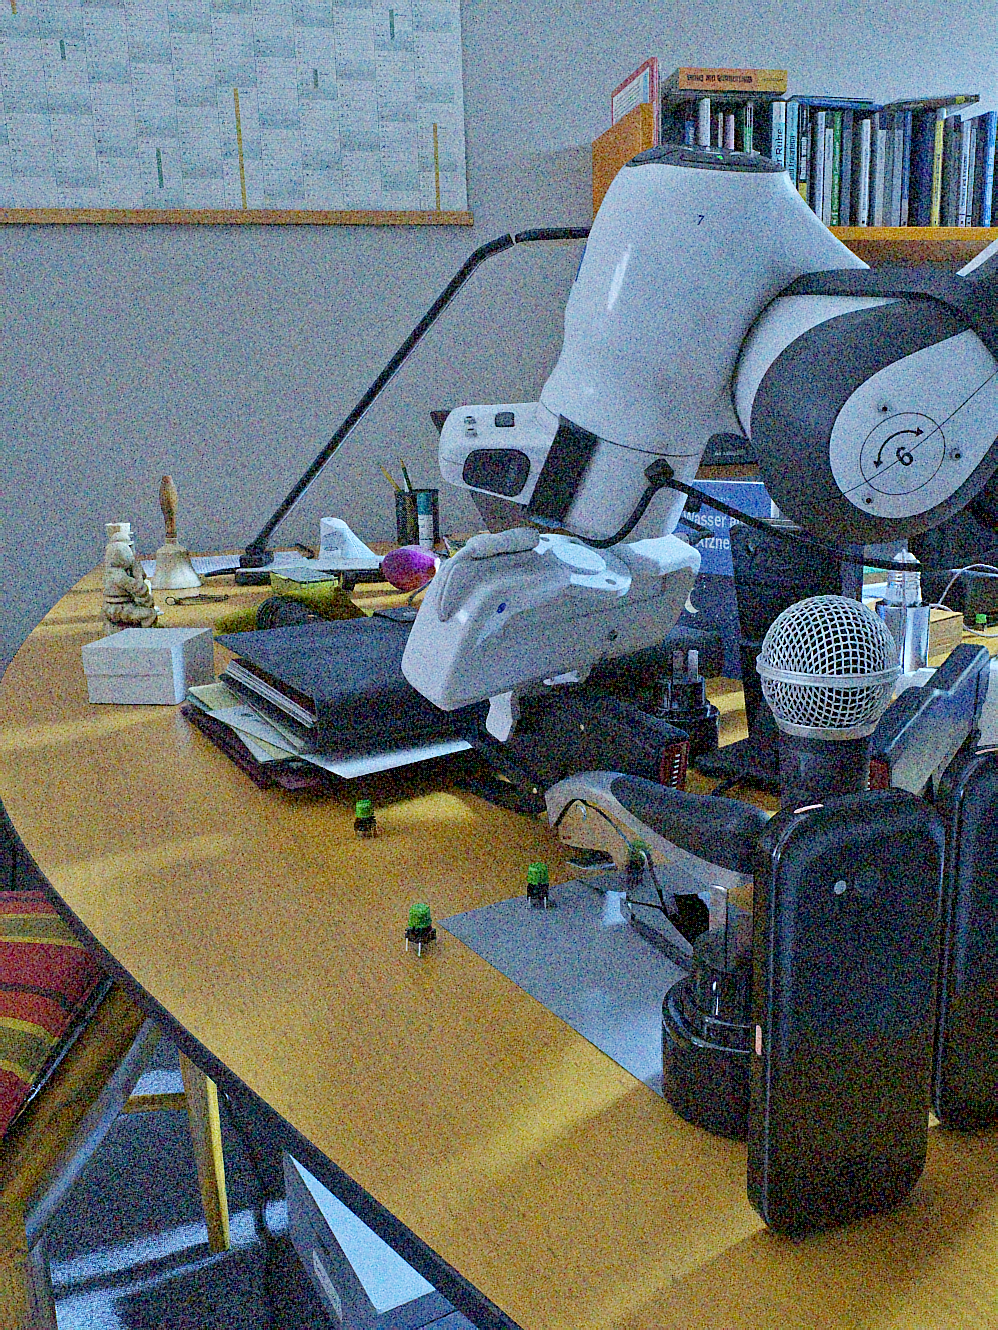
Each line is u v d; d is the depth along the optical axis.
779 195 0.488
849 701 0.383
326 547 1.772
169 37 1.859
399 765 0.674
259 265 1.967
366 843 0.623
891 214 1.942
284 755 0.707
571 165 2.048
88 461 1.974
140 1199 1.421
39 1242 0.801
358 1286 1.104
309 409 2.038
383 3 1.919
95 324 1.929
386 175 1.979
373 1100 0.389
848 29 2.106
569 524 0.562
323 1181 0.363
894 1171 0.322
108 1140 1.540
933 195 1.947
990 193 1.967
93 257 1.907
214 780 0.740
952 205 1.965
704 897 0.541
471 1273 0.310
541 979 0.468
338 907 0.543
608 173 1.969
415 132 1.974
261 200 1.943
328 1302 1.219
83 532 1.997
